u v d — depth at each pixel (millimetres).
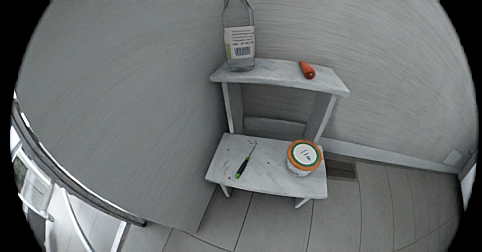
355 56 353
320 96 432
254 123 663
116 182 160
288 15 347
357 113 512
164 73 241
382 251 248
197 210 482
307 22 343
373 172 590
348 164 661
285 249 415
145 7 128
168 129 292
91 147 113
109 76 126
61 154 58
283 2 315
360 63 361
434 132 261
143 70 188
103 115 131
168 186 311
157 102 243
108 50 107
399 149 508
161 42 203
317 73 361
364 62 349
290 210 538
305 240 429
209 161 537
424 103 252
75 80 69
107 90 129
